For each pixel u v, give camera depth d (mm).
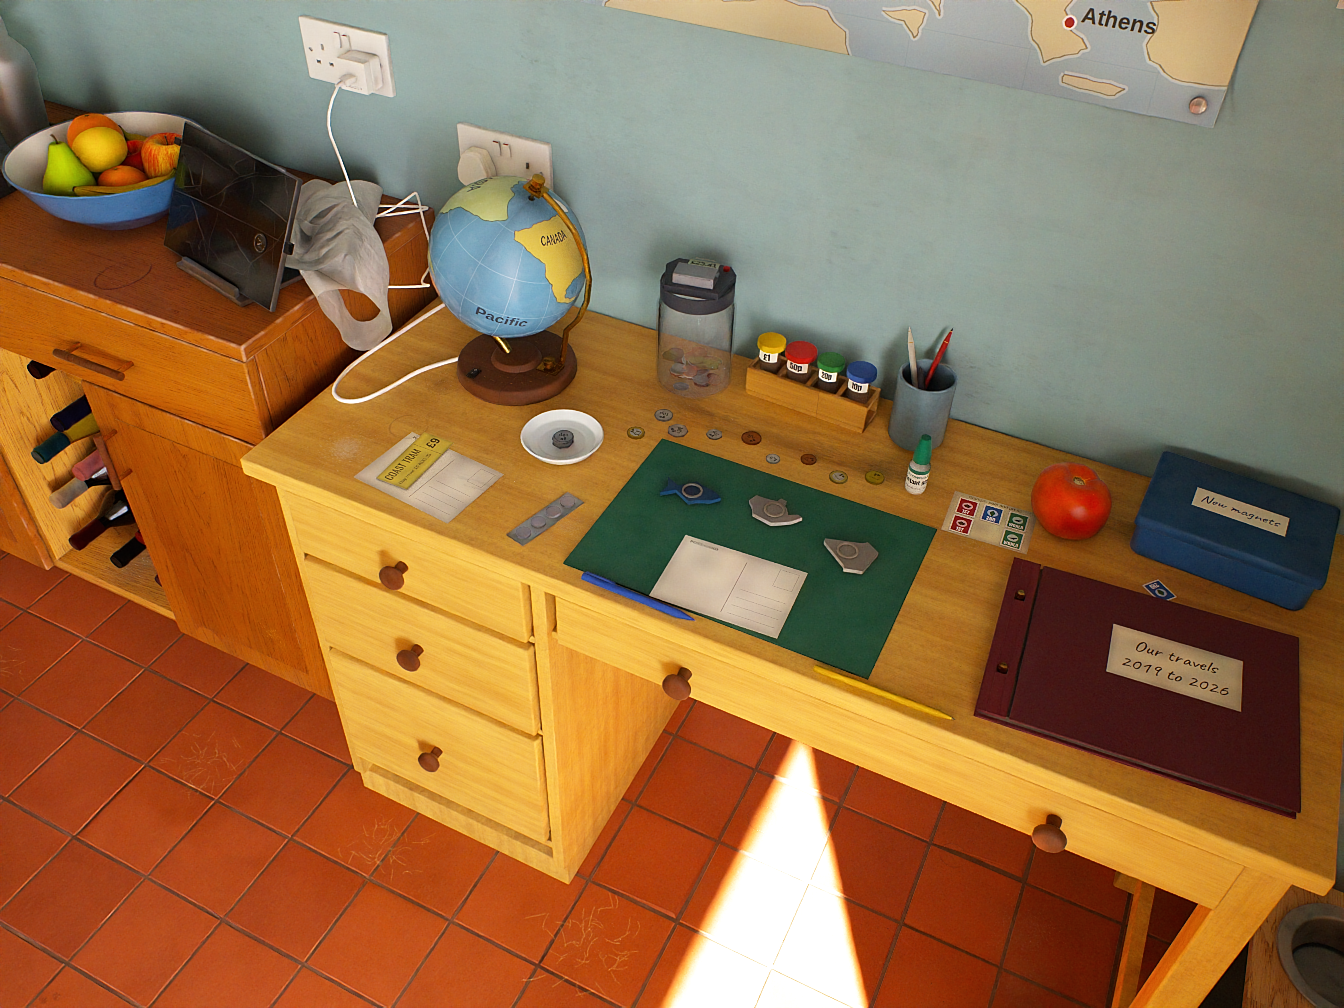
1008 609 1219
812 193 1387
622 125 1450
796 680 1168
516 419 1464
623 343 1598
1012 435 1468
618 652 1315
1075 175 1232
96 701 2035
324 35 1567
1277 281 1204
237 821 1862
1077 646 1182
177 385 1515
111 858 1810
